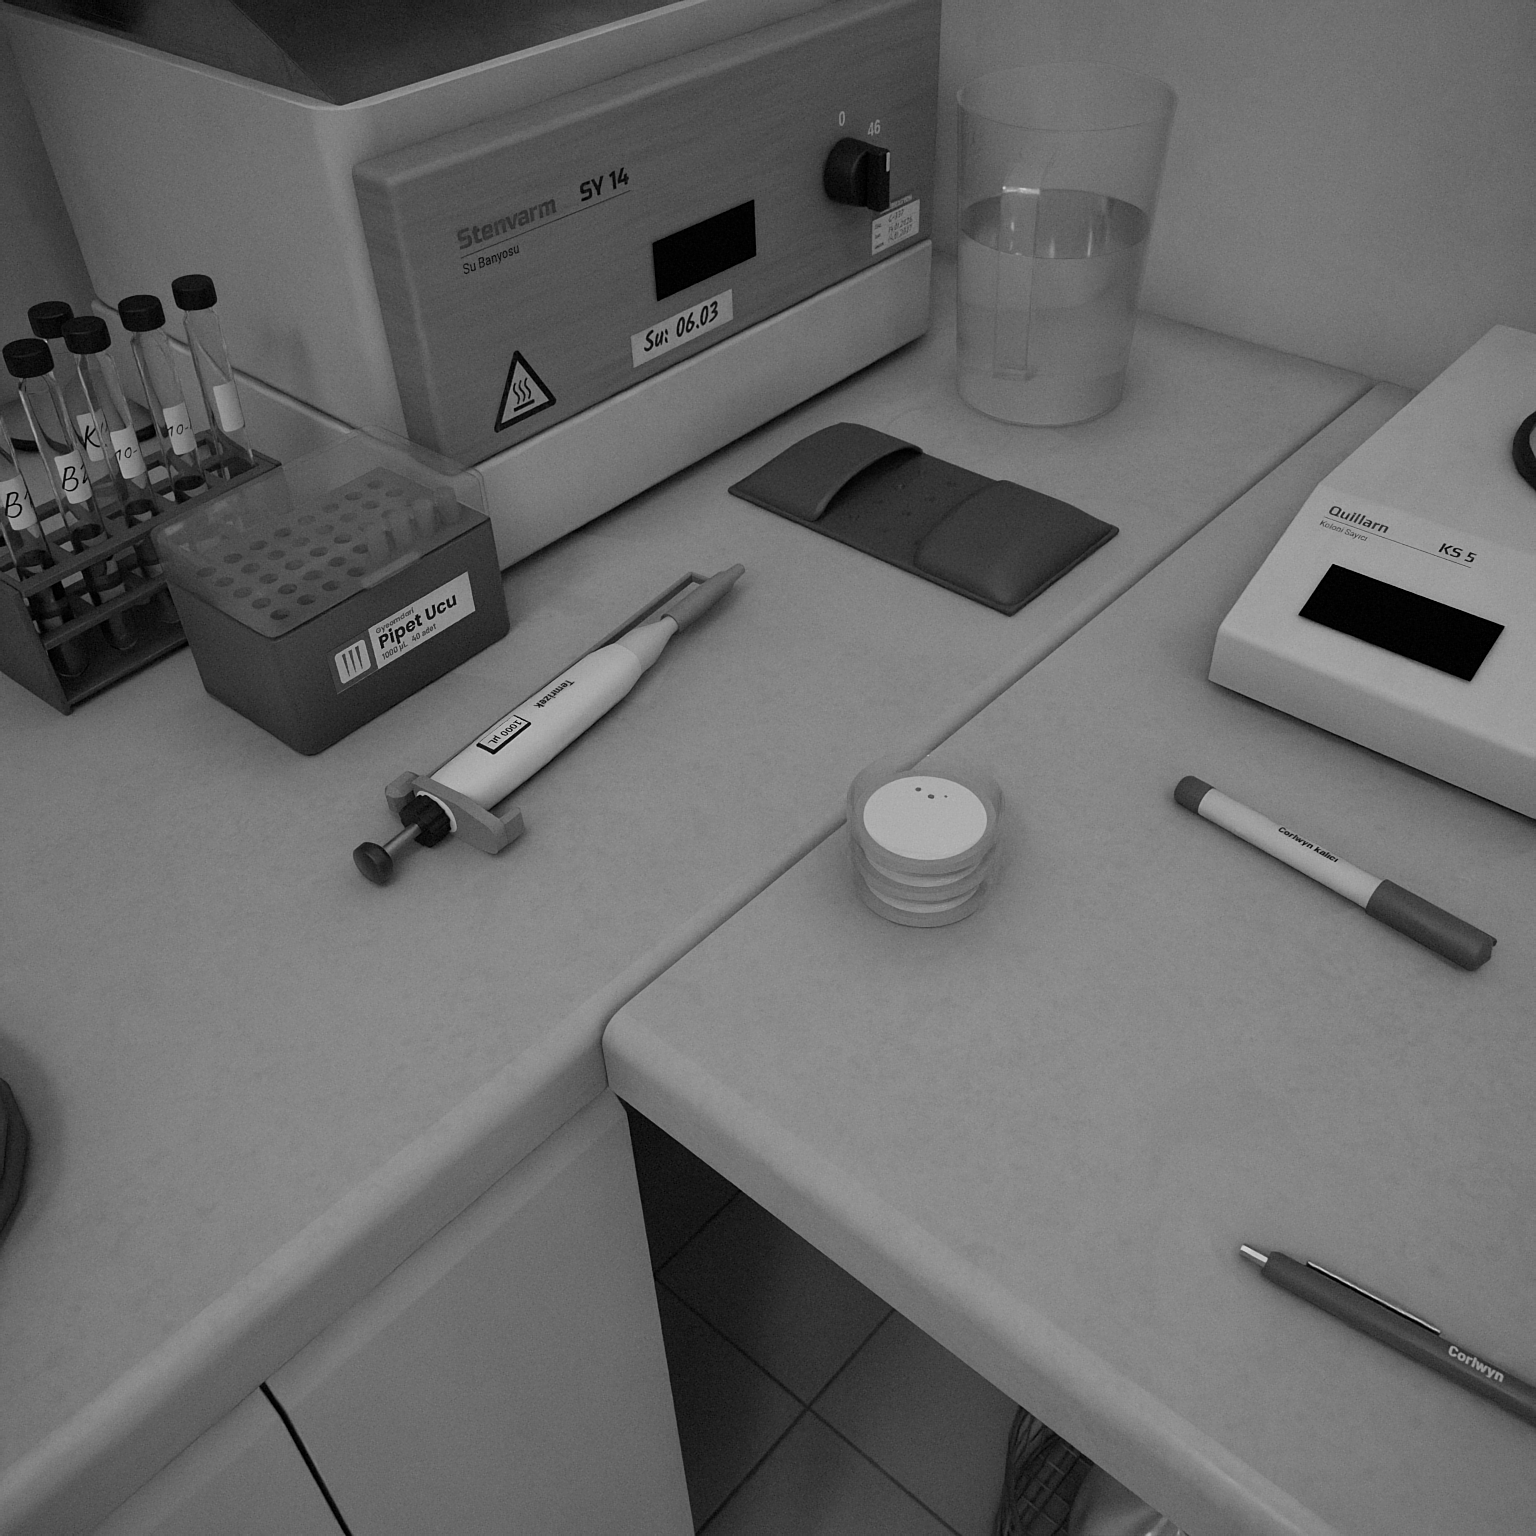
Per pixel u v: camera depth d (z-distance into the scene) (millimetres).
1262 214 885
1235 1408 416
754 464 833
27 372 602
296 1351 475
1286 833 574
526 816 614
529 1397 688
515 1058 518
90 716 675
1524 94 759
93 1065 521
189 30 654
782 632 708
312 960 556
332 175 624
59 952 563
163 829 615
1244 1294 442
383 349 674
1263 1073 503
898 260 879
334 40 626
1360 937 549
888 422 866
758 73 727
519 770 617
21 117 859
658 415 777
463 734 656
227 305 747
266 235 685
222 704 679
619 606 729
